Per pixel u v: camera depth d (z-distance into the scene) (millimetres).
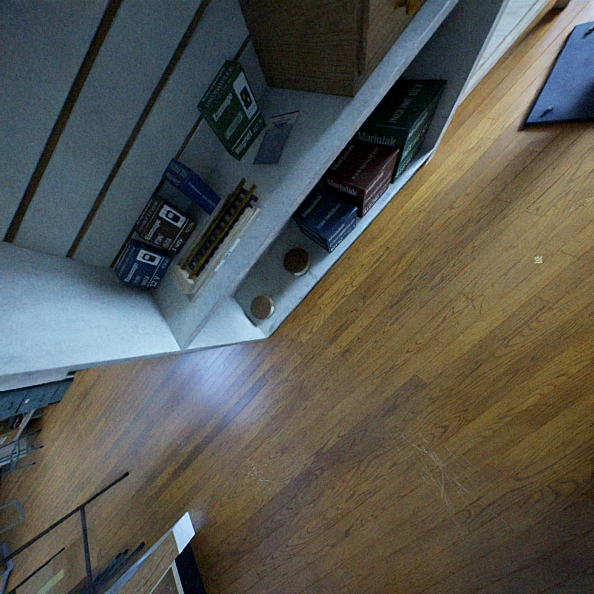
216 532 890
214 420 1017
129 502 1216
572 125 581
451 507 553
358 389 722
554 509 470
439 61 475
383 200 696
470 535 526
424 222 721
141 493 1179
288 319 919
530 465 500
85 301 336
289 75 360
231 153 423
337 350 785
